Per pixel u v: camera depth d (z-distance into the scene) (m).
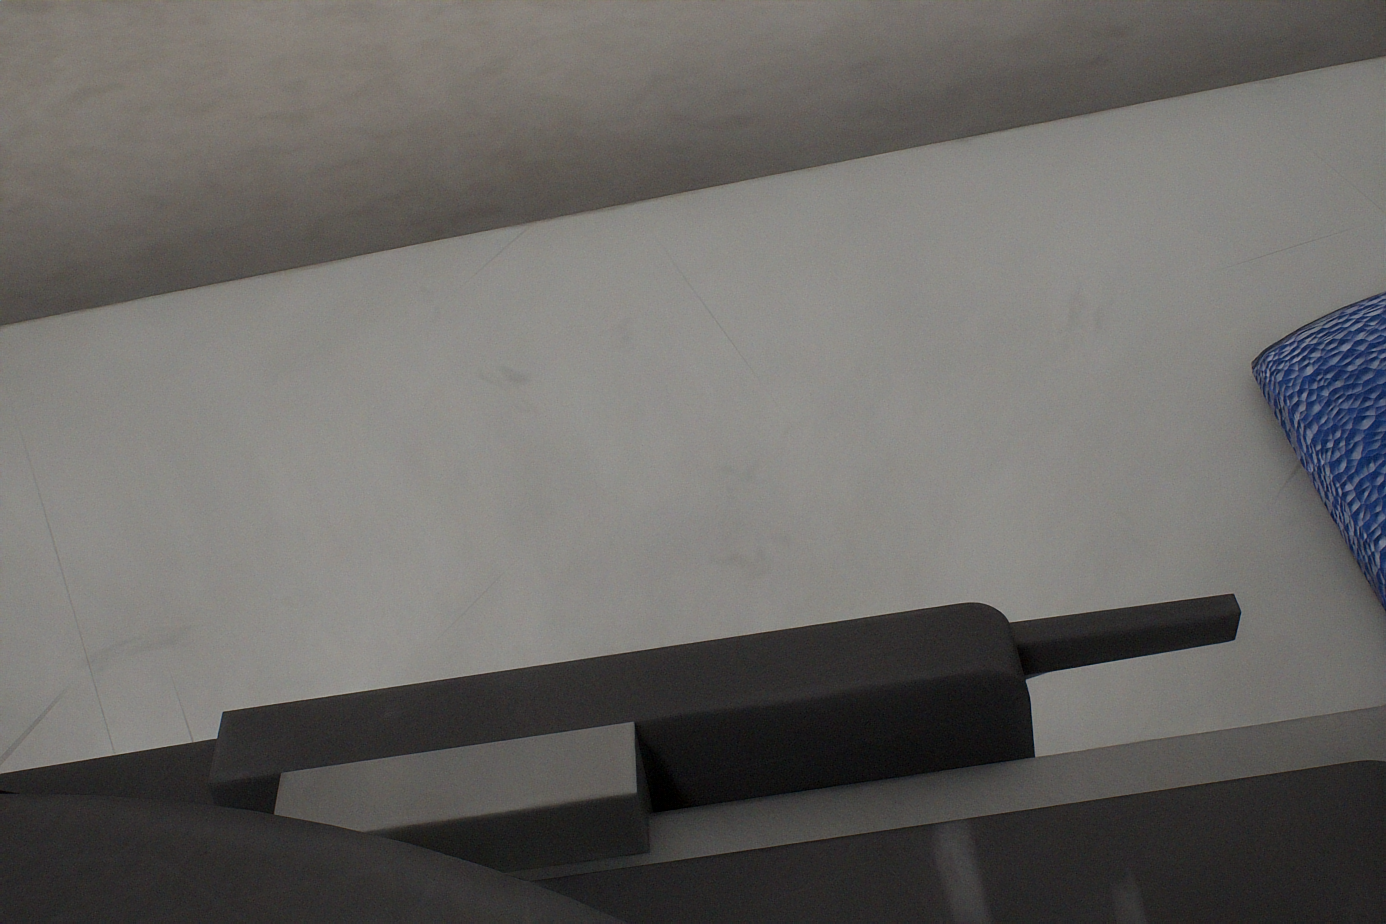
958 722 0.134
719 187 0.450
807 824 0.130
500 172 0.470
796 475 0.385
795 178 0.447
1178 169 0.428
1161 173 0.428
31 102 0.446
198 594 0.389
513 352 0.423
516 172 0.470
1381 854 0.121
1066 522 0.367
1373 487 0.344
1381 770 0.127
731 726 0.134
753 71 0.458
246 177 0.464
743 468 0.389
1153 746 0.132
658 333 0.419
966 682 0.133
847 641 0.137
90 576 0.397
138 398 0.432
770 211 0.440
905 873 0.125
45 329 0.453
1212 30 0.462
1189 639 0.142
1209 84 0.471
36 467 0.422
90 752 0.366
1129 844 0.124
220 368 0.434
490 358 0.422
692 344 0.415
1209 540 0.358
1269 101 0.439
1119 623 0.141
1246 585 0.350
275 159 0.462
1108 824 0.126
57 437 0.428
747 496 0.384
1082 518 0.367
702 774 0.136
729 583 0.370
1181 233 0.414
